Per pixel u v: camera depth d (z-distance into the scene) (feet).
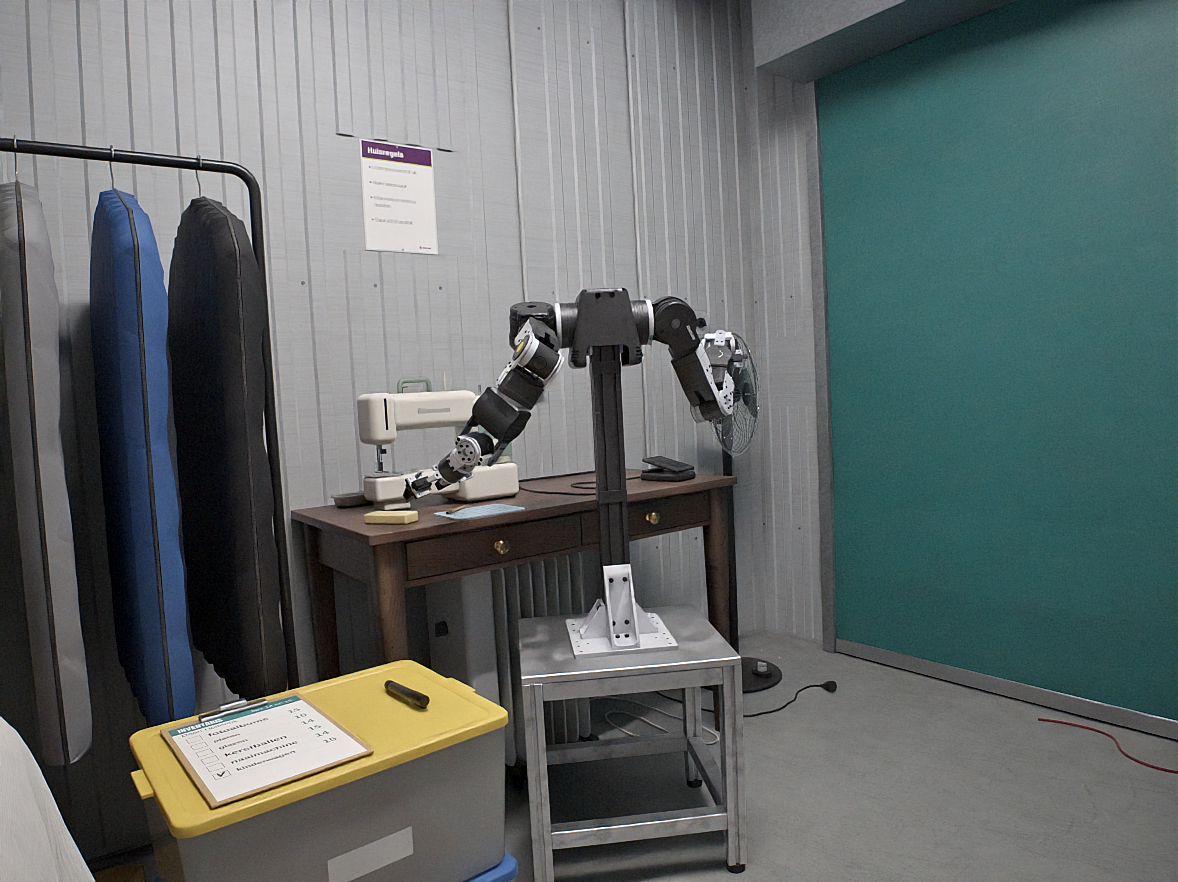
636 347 5.491
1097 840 5.201
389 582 5.199
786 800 6.066
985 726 7.103
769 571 10.217
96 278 4.882
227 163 5.127
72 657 3.899
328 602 6.428
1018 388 7.378
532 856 5.498
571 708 6.748
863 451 8.823
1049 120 6.918
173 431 5.923
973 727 7.102
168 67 5.818
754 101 9.741
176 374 5.602
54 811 2.036
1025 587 7.472
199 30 5.943
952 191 7.722
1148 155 6.314
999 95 7.253
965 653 8.022
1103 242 6.663
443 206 7.313
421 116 7.143
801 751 6.875
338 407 6.737
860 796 6.047
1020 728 7.005
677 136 9.165
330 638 6.449
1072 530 7.082
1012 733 6.919
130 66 5.639
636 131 8.768
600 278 8.495
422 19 7.117
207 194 6.030
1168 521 6.439
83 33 5.438
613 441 5.448
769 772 6.533
